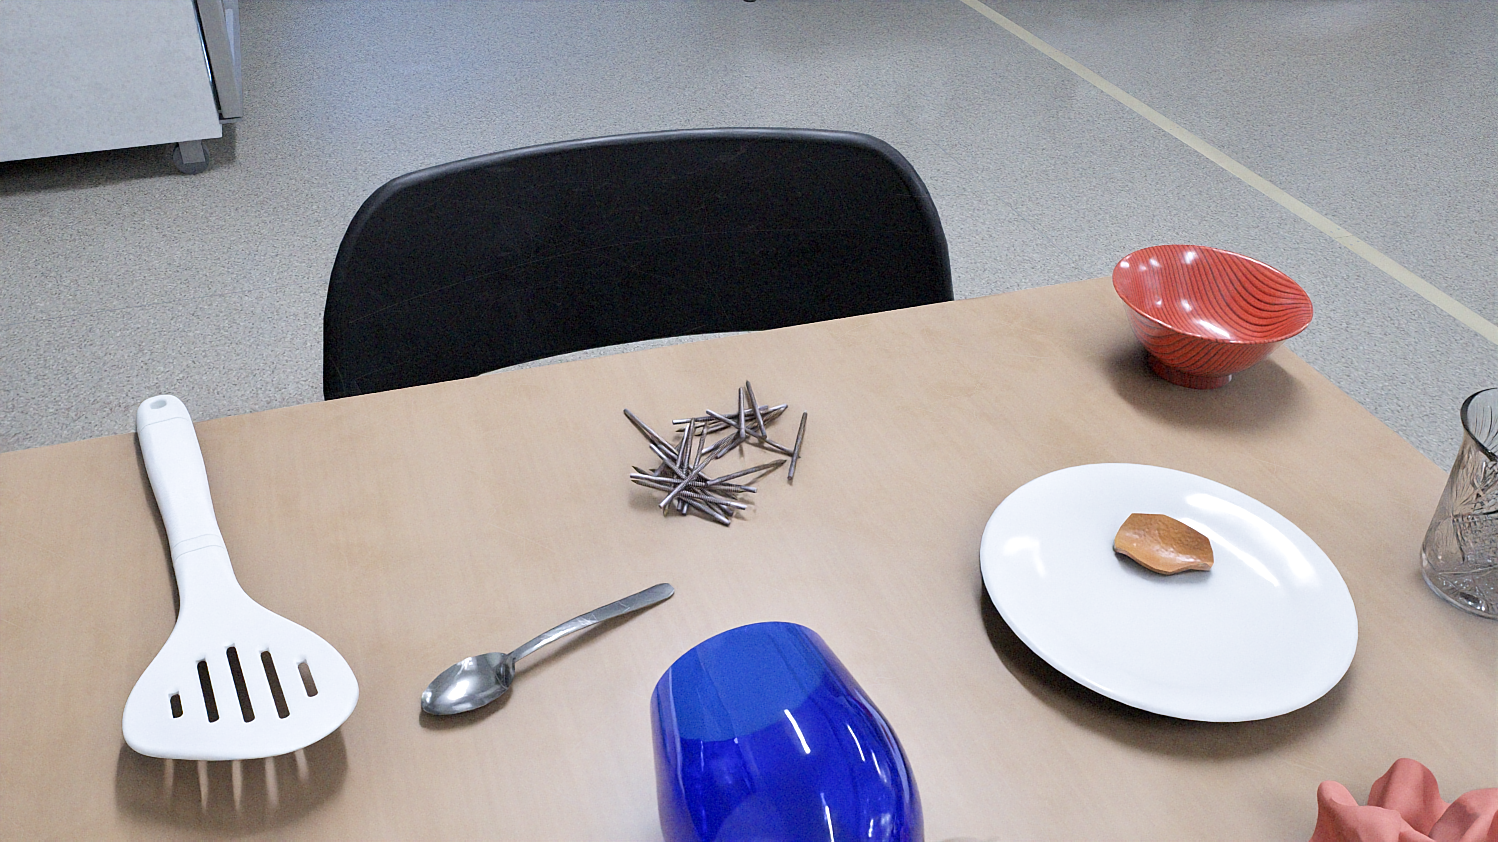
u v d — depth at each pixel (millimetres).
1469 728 541
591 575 607
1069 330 812
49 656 553
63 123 2455
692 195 933
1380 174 2846
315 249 2395
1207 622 584
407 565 609
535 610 587
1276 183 2783
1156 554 620
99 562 604
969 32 3590
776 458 689
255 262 2347
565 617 583
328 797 496
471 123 2928
